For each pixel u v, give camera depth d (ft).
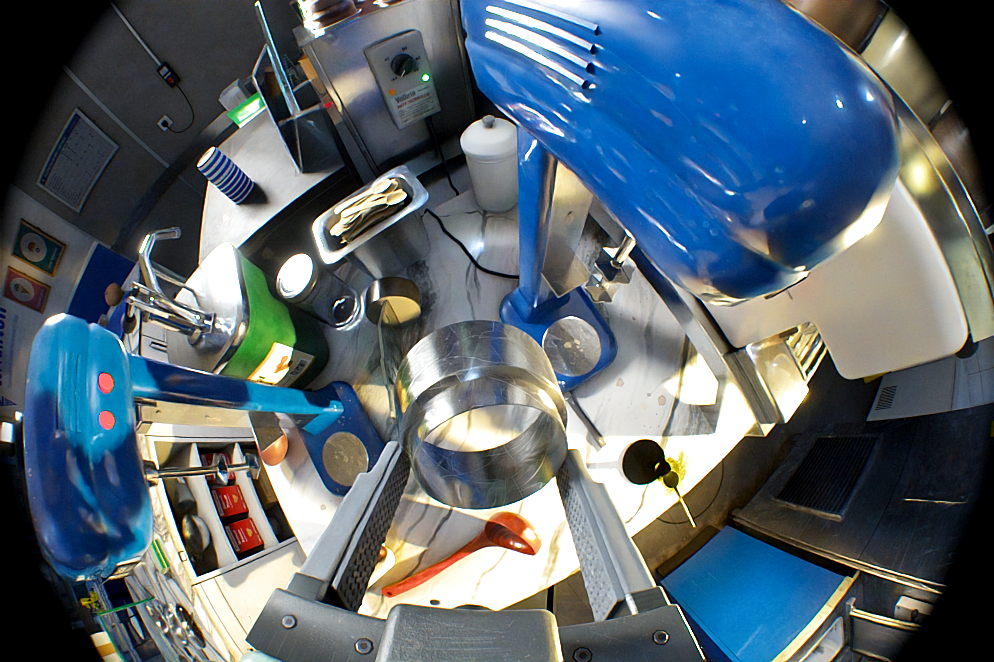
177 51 1.442
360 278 1.669
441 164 1.980
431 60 1.135
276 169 1.350
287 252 1.482
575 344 1.391
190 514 1.887
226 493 2.627
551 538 1.219
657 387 1.373
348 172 1.312
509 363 0.436
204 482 2.215
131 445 0.263
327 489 1.296
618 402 1.373
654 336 1.444
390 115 1.335
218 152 1.003
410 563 1.219
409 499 1.317
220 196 1.387
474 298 1.573
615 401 1.376
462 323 0.522
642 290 1.516
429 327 1.549
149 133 2.186
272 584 2.150
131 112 1.524
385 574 1.202
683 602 2.284
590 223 1.651
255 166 1.410
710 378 1.355
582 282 0.975
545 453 0.527
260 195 1.297
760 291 0.183
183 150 3.107
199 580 1.319
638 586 0.210
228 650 0.957
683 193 0.176
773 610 1.246
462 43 1.109
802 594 1.121
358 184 1.435
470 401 0.384
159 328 2.421
